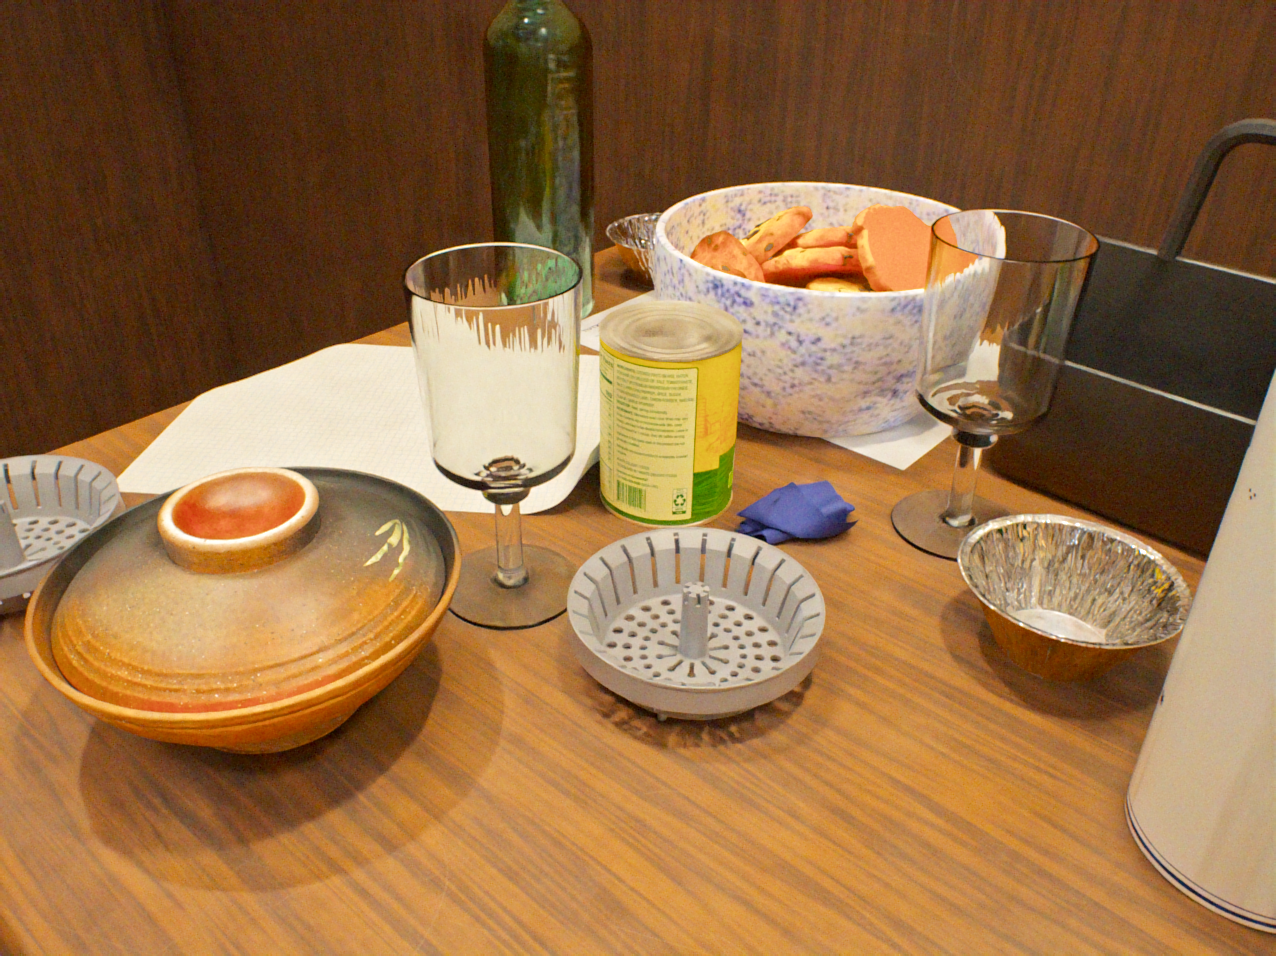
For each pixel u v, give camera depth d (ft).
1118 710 1.513
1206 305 1.881
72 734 1.452
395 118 4.134
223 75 4.853
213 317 5.738
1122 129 2.398
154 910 1.218
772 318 1.981
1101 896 1.248
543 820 1.334
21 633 1.632
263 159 4.900
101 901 1.227
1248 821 1.155
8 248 4.845
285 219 4.973
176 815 1.335
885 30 2.679
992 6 2.484
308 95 4.465
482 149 3.865
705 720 1.487
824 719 1.491
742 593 1.683
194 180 5.392
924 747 1.448
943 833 1.324
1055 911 1.230
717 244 2.239
